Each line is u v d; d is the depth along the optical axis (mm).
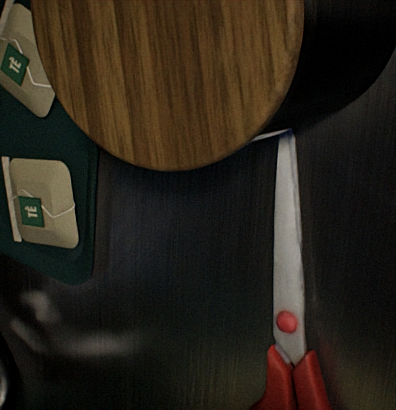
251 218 385
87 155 432
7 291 509
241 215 388
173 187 407
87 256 447
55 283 479
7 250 486
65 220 442
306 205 366
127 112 281
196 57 258
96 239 449
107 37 277
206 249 406
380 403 370
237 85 252
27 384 524
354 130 342
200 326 422
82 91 291
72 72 291
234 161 382
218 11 249
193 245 410
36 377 516
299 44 241
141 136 280
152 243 426
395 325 355
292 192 361
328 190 357
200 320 421
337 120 346
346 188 352
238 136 257
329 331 376
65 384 500
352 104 340
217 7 249
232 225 393
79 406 498
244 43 247
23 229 463
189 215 406
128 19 270
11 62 429
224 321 412
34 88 427
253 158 376
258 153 373
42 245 472
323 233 365
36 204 447
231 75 253
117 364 467
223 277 404
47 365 505
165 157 277
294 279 371
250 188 381
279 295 378
